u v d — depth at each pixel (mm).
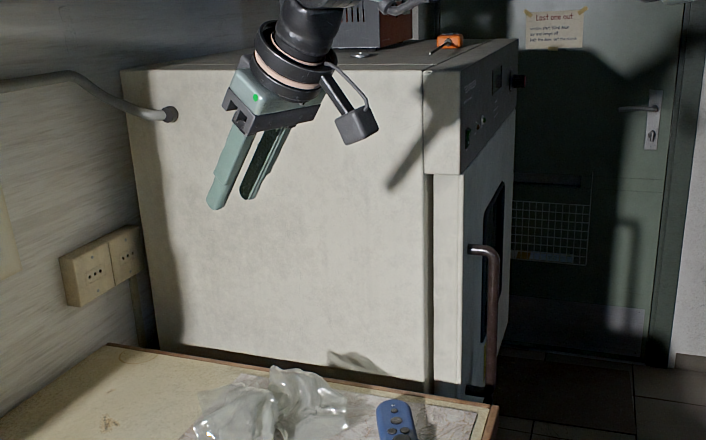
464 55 1141
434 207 1035
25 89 995
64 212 1086
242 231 1132
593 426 2329
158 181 1158
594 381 2594
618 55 2392
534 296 2777
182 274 1203
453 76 933
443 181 1017
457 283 1058
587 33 2403
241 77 545
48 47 1030
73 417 975
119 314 1232
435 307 1088
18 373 1021
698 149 2399
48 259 1061
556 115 2526
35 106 1015
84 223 1130
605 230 2597
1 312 983
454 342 1096
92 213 1146
